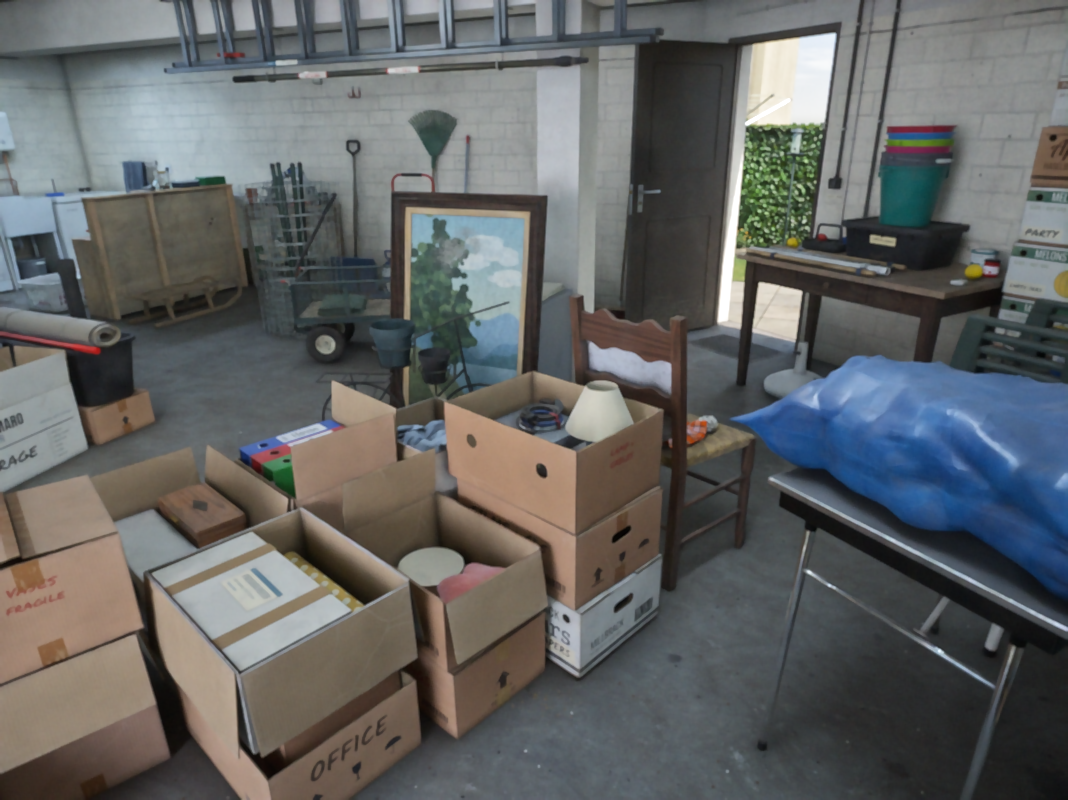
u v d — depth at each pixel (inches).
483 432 78.17
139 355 195.33
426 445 89.75
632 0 121.90
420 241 128.63
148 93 289.16
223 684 55.08
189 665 60.09
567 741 70.62
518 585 71.34
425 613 67.80
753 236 342.43
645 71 174.82
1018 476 43.65
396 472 79.06
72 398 132.93
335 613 60.04
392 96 242.38
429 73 233.73
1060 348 93.16
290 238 209.29
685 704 74.91
